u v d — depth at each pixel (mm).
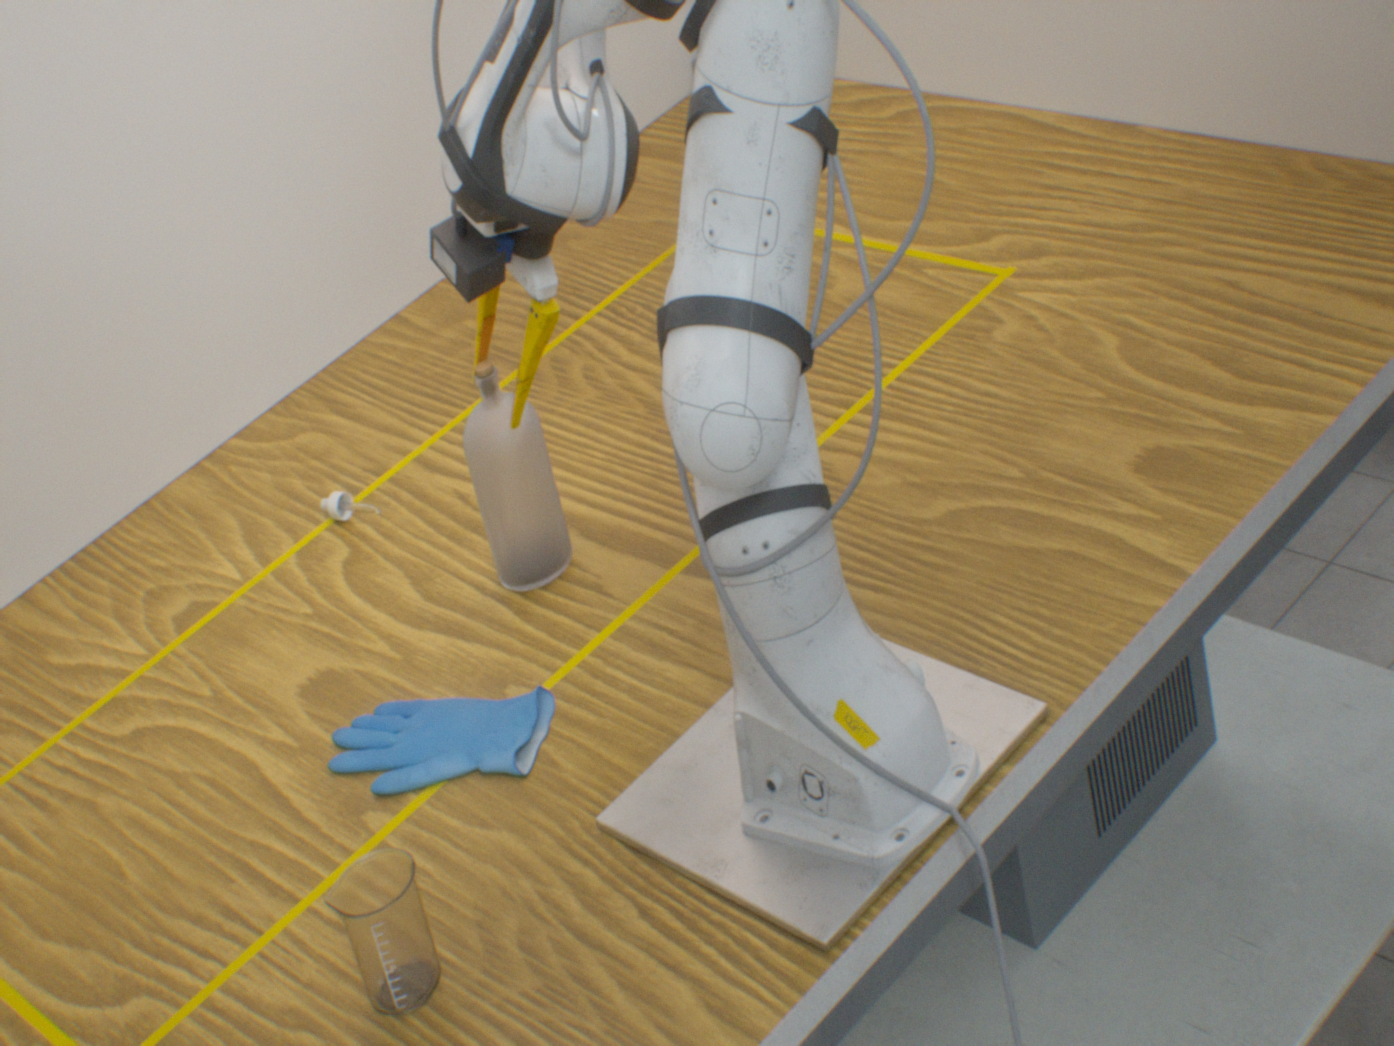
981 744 1999
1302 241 2524
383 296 3033
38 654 2620
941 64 3072
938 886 1931
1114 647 2067
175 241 2811
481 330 2353
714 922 1935
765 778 1989
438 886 2080
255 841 2216
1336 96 2618
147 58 2747
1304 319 2400
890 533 2312
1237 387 2337
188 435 2865
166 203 2794
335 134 2944
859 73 3199
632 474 2550
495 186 2059
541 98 2087
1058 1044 2574
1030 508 2276
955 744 1993
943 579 2225
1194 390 2355
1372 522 3572
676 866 1996
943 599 2199
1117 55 2836
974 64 3026
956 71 3056
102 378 2772
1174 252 2586
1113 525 2213
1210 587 2140
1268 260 2514
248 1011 2021
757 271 1790
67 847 2300
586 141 2087
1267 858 2705
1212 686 2974
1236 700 2939
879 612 2213
